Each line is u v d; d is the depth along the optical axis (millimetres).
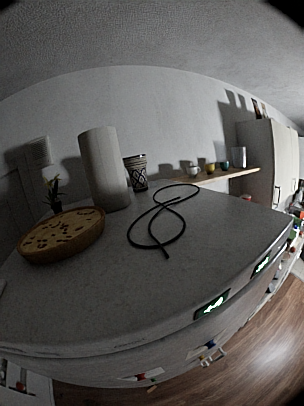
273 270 181
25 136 487
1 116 387
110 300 127
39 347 69
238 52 288
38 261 191
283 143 634
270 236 148
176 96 650
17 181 540
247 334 903
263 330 827
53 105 486
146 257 184
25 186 554
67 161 603
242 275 120
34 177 567
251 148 777
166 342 115
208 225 223
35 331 83
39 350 71
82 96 518
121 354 103
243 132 786
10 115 411
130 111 616
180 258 168
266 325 861
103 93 544
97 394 539
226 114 779
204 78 646
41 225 315
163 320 98
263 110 657
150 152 714
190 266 151
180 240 204
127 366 122
